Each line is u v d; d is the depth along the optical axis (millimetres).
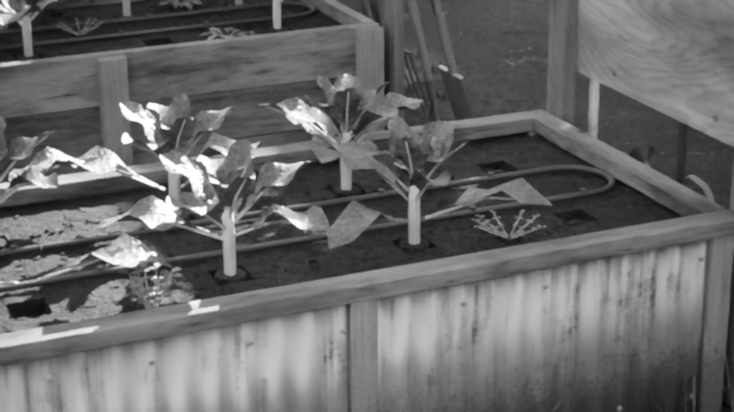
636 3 4094
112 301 3399
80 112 5129
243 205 3939
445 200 3962
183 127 3740
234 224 3494
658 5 4002
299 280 3501
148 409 3273
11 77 5004
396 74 5502
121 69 5098
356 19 5526
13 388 3137
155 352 3237
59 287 3473
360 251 3658
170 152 3510
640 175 3981
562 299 3603
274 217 3377
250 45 5287
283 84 5382
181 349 3257
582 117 6139
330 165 4226
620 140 5872
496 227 3793
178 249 3677
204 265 3588
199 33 5554
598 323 3653
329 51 5406
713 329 3788
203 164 3393
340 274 3530
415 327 3476
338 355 3408
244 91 5330
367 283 3359
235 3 5926
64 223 3825
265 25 5646
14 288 3440
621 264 3630
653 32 4041
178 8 5893
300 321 3352
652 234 3611
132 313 3224
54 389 3173
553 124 4378
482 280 3502
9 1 5324
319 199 3981
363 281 3369
